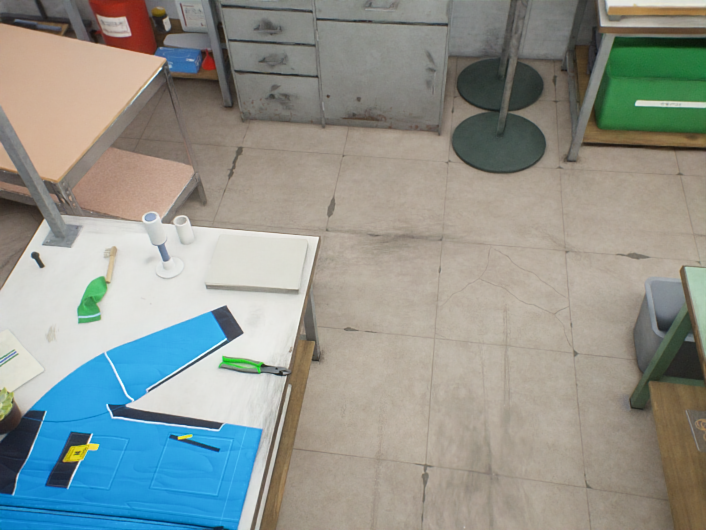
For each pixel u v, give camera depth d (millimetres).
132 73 2786
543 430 2633
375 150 3697
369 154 3678
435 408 2702
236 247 2304
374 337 2923
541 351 2855
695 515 2212
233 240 2325
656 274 3095
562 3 3890
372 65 3477
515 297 3036
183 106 3988
